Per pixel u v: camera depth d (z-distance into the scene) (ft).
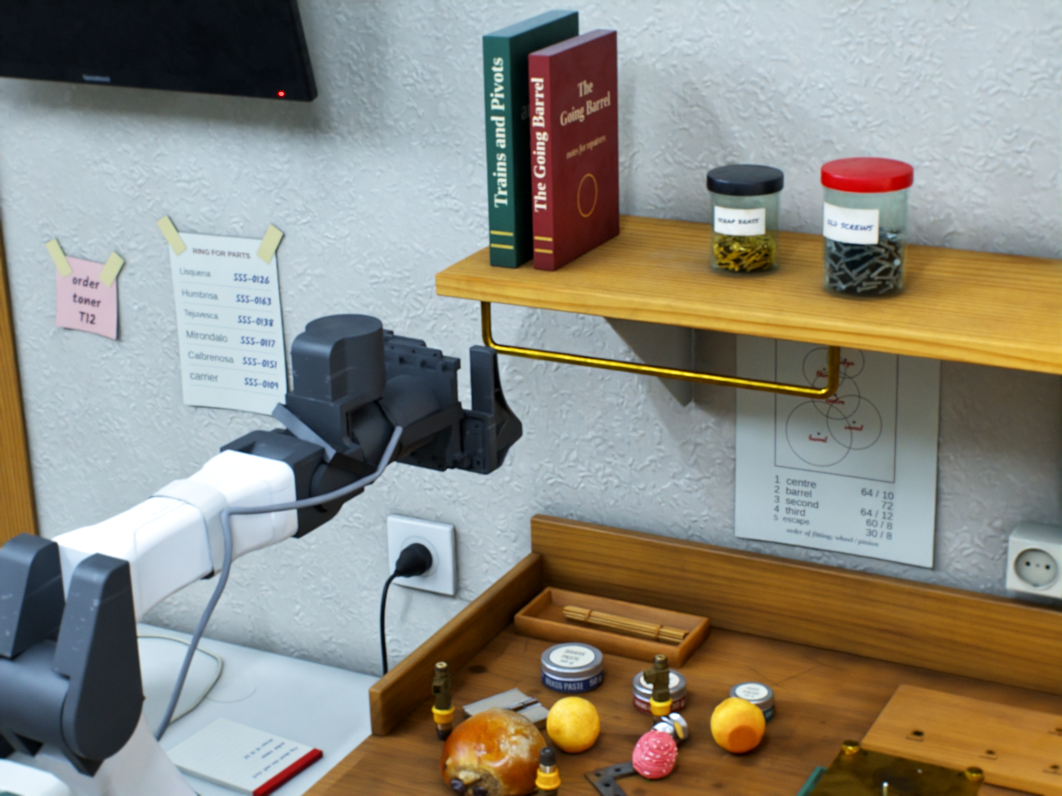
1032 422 6.265
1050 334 5.382
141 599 4.194
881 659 6.691
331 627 7.882
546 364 7.024
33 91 7.698
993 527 6.441
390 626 7.741
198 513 4.344
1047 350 5.279
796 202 6.392
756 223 5.887
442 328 7.178
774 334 5.630
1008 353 5.330
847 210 5.629
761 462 6.745
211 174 7.432
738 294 5.801
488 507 7.341
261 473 4.507
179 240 7.591
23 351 8.167
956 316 5.551
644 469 6.978
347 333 4.751
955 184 6.131
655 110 6.515
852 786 5.310
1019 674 6.473
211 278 7.582
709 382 5.853
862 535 6.655
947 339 5.397
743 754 6.154
